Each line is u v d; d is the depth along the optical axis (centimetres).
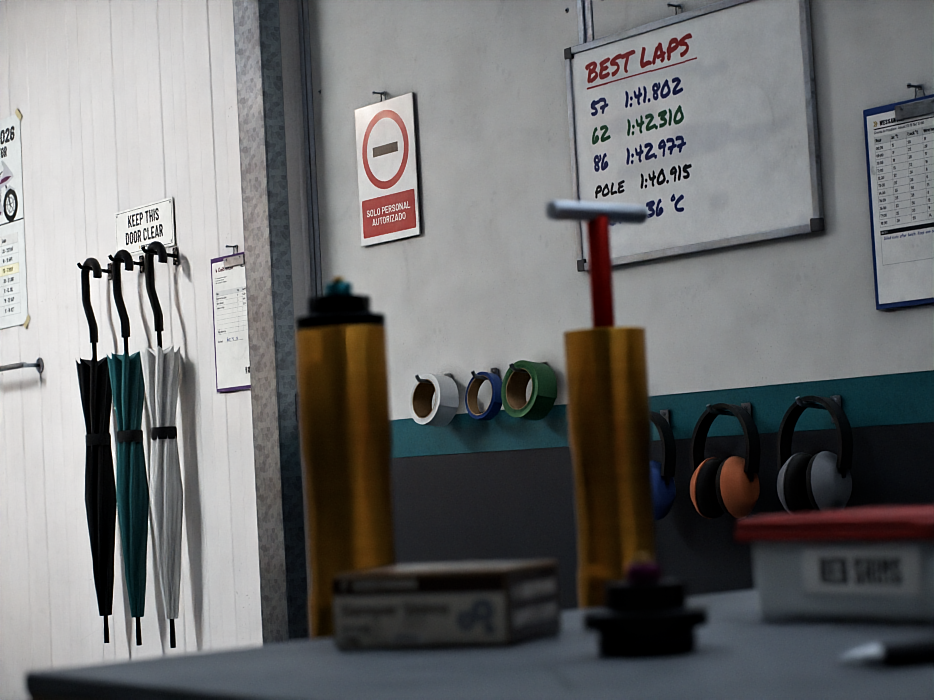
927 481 307.6
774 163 331.0
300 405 116.4
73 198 532.5
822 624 94.6
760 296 335.2
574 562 373.0
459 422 400.5
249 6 442.1
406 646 93.4
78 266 510.4
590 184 367.2
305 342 115.7
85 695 87.3
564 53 371.8
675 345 351.4
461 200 399.6
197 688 80.3
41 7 546.7
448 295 403.2
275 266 436.5
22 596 558.1
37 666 551.4
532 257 382.2
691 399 348.3
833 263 322.4
